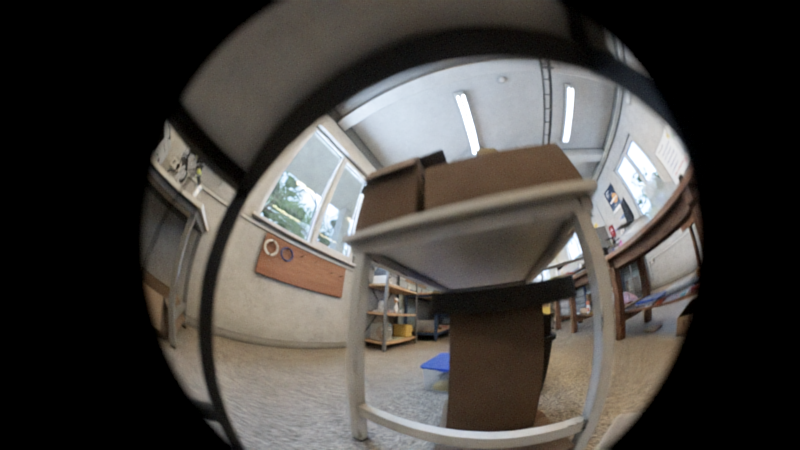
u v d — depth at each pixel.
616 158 1.345
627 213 0.527
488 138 2.385
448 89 1.662
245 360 0.369
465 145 2.584
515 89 1.447
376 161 2.884
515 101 1.635
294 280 1.192
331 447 0.137
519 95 1.519
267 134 0.154
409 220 0.430
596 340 0.154
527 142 2.286
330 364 0.899
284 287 1.101
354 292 0.453
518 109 1.749
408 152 2.783
